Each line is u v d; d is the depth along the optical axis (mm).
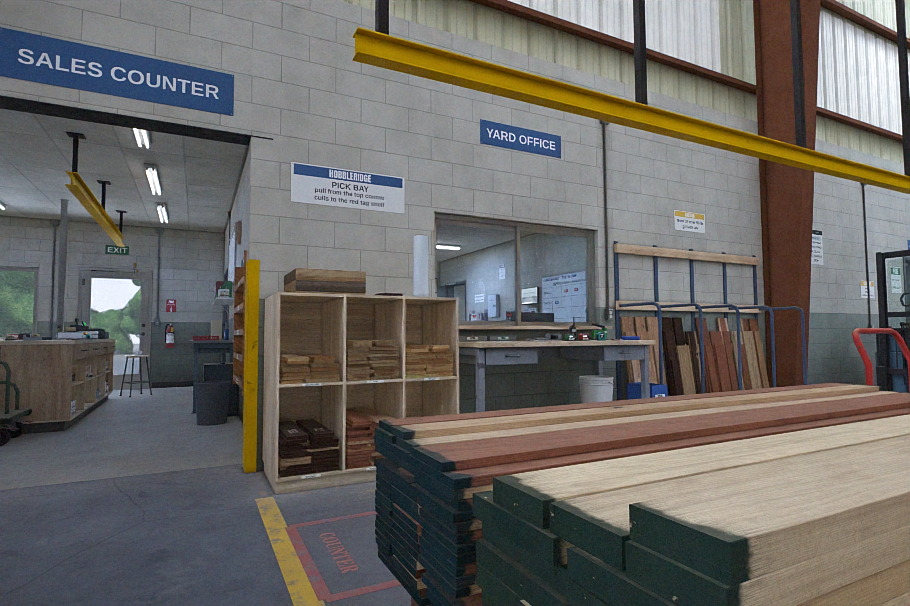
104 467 3771
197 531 2525
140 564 2163
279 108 3827
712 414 1763
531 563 857
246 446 3604
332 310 3593
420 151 4333
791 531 580
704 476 941
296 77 3896
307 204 3885
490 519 938
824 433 1337
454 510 1085
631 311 5330
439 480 1126
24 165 6155
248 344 3644
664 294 5562
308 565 2142
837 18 7759
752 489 714
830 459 1062
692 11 6255
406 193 4255
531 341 3978
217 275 10132
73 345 5317
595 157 5214
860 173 5030
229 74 3679
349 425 3371
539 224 4915
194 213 8608
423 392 4196
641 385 4505
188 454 4171
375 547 2323
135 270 9501
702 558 560
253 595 1899
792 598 574
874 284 7544
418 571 1246
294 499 3010
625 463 1038
